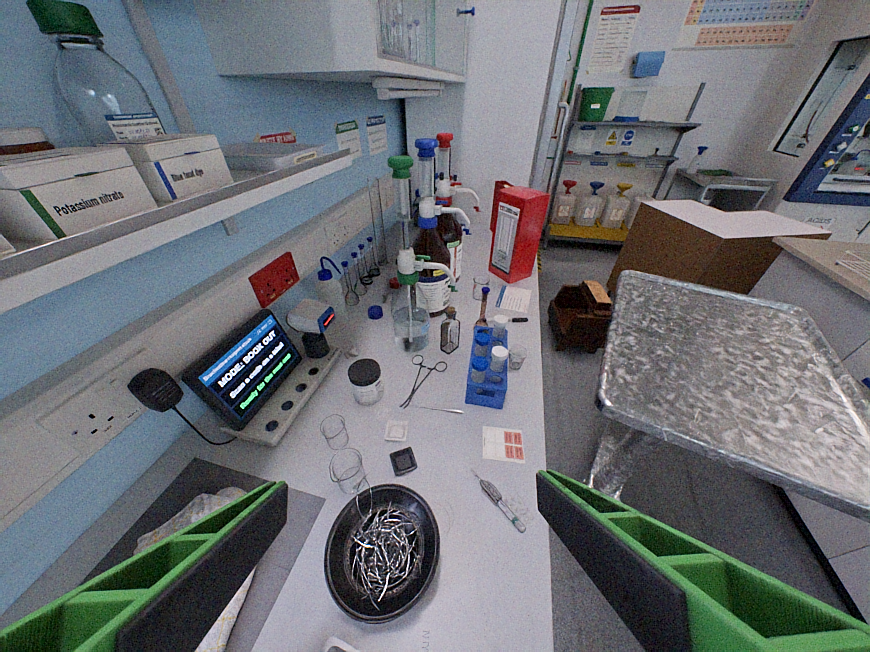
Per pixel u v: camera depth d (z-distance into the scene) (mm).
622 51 2534
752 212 1956
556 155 1349
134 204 297
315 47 511
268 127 716
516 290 1057
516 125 1303
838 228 2247
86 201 260
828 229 2267
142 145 299
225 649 378
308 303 704
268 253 720
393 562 425
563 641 986
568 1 1045
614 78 2648
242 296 653
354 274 1162
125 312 494
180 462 574
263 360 648
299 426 634
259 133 694
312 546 465
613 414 621
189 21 518
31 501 380
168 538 57
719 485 1371
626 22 2428
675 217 1903
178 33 505
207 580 52
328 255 950
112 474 511
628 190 3120
